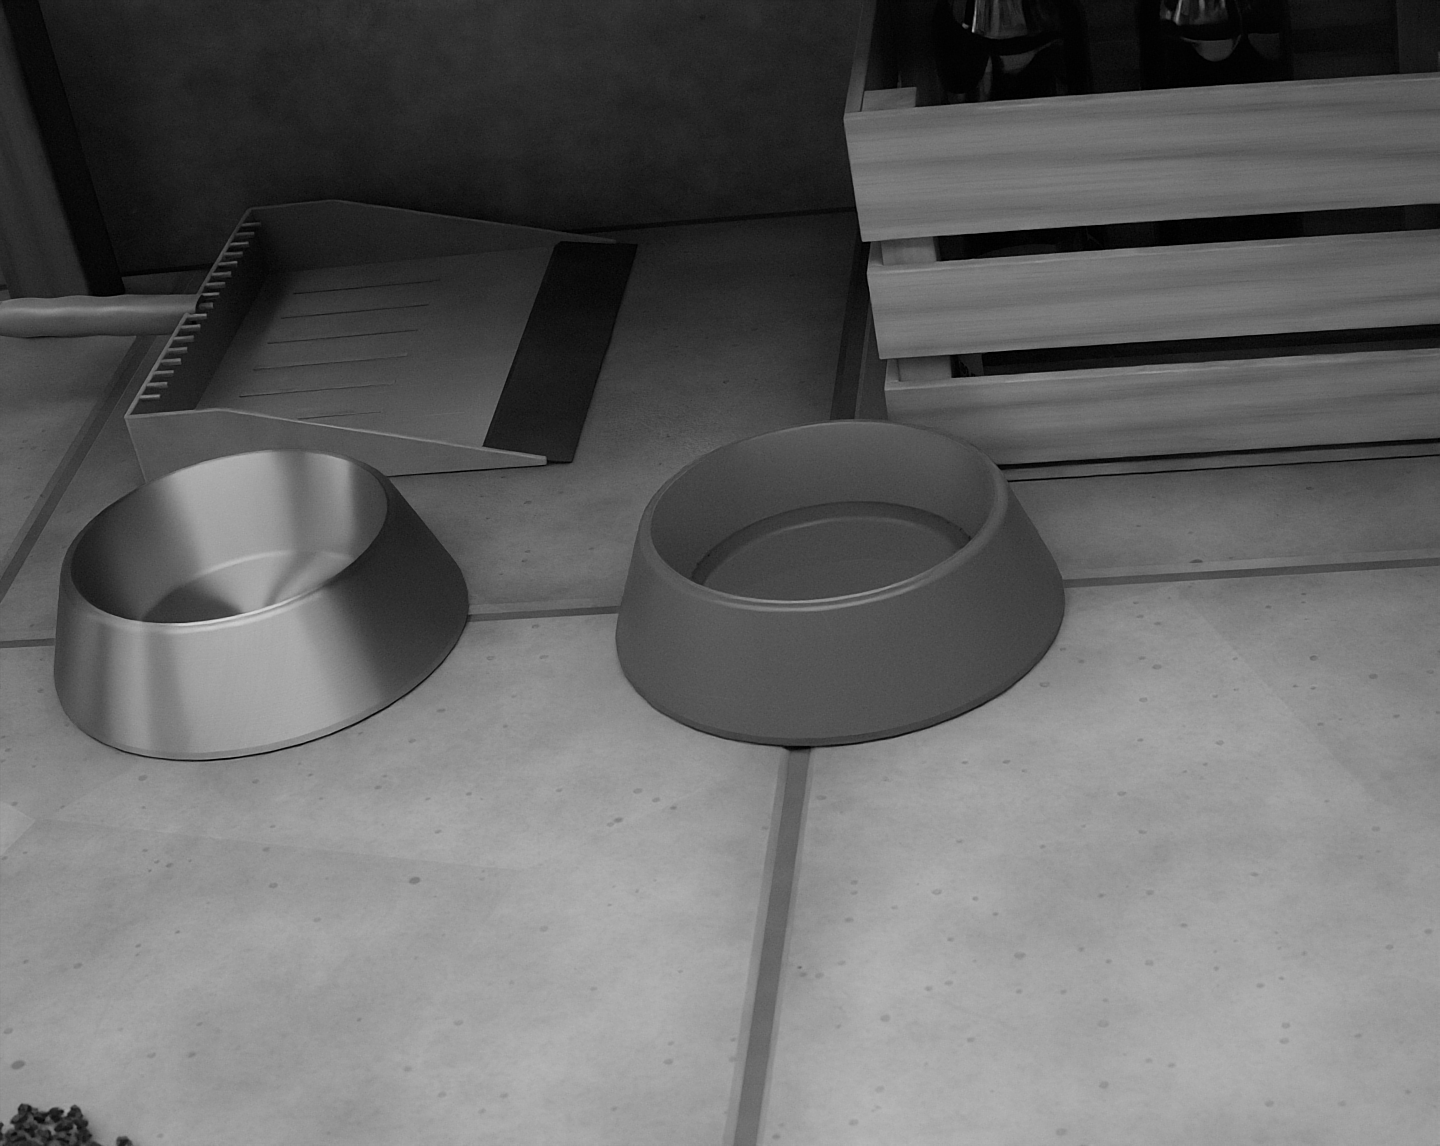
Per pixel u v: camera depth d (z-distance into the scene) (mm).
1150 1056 888
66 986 1001
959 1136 870
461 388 1357
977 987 931
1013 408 1184
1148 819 995
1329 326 1141
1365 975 904
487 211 1509
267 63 1464
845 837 1013
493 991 966
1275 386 1162
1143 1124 861
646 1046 930
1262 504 1168
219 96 1479
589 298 1426
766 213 1493
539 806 1057
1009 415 1186
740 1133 890
